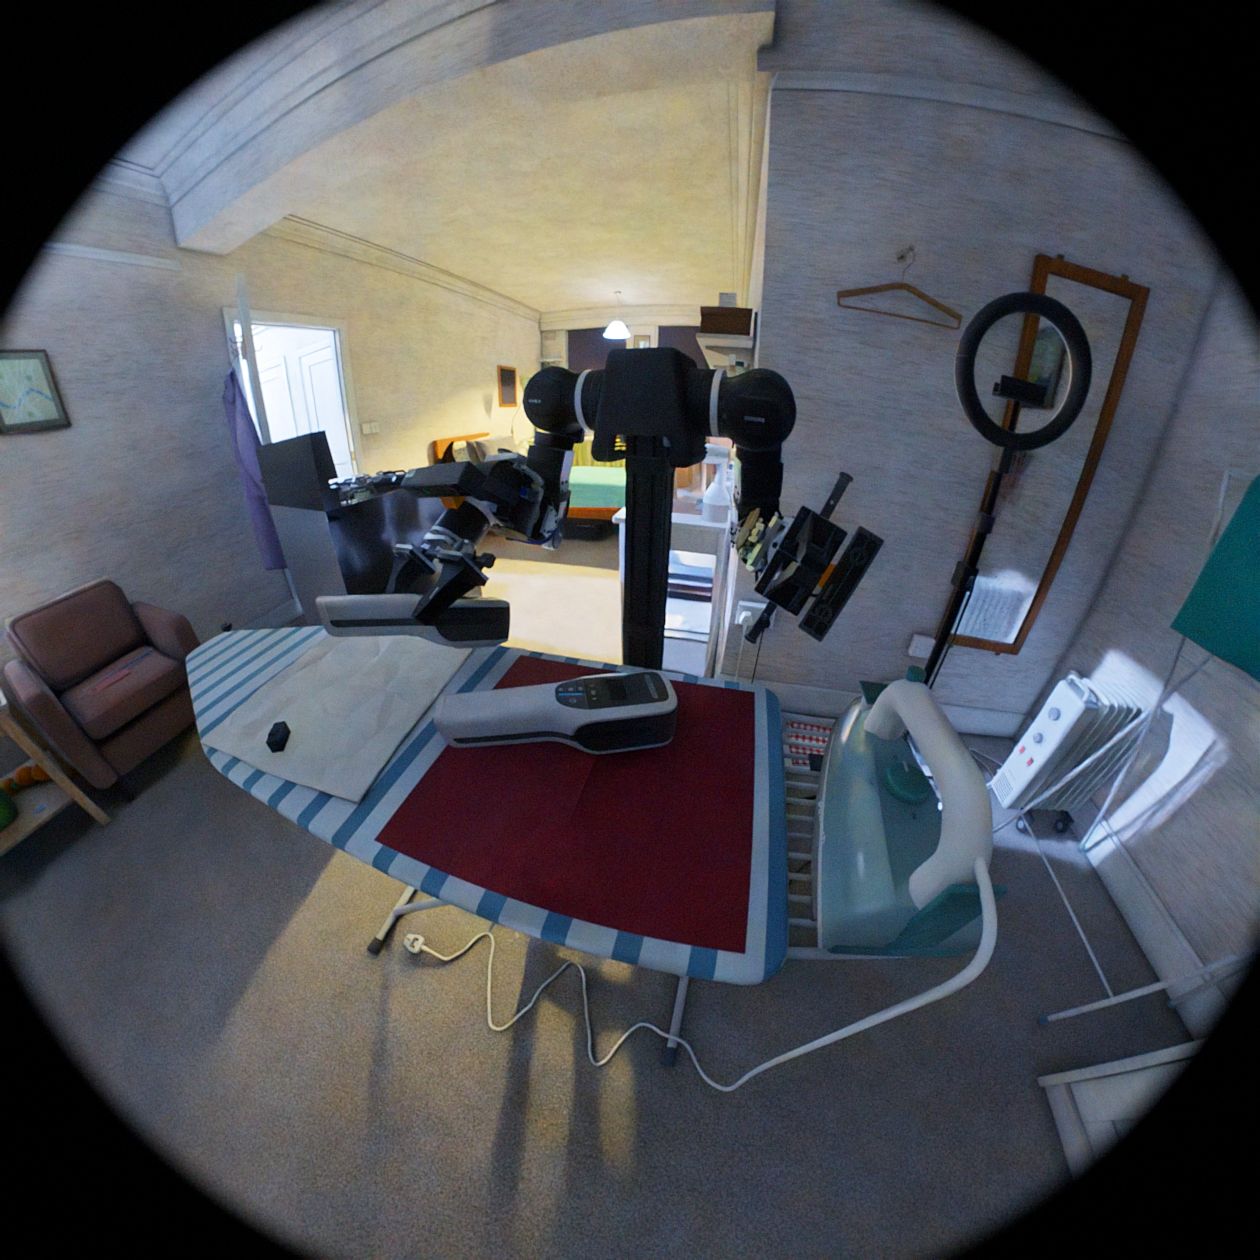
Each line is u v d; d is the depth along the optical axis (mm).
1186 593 700
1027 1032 543
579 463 5235
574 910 241
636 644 720
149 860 813
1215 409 563
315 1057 538
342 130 746
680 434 492
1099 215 533
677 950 218
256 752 328
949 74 479
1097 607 1063
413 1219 338
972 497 1089
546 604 2552
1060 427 431
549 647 2118
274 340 2560
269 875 896
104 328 886
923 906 174
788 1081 574
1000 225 653
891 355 959
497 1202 383
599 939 224
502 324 4023
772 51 561
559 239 2406
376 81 652
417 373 3022
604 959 845
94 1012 437
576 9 511
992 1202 306
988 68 438
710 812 316
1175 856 609
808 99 618
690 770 357
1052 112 438
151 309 1034
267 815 1077
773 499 570
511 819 305
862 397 1052
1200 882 522
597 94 766
